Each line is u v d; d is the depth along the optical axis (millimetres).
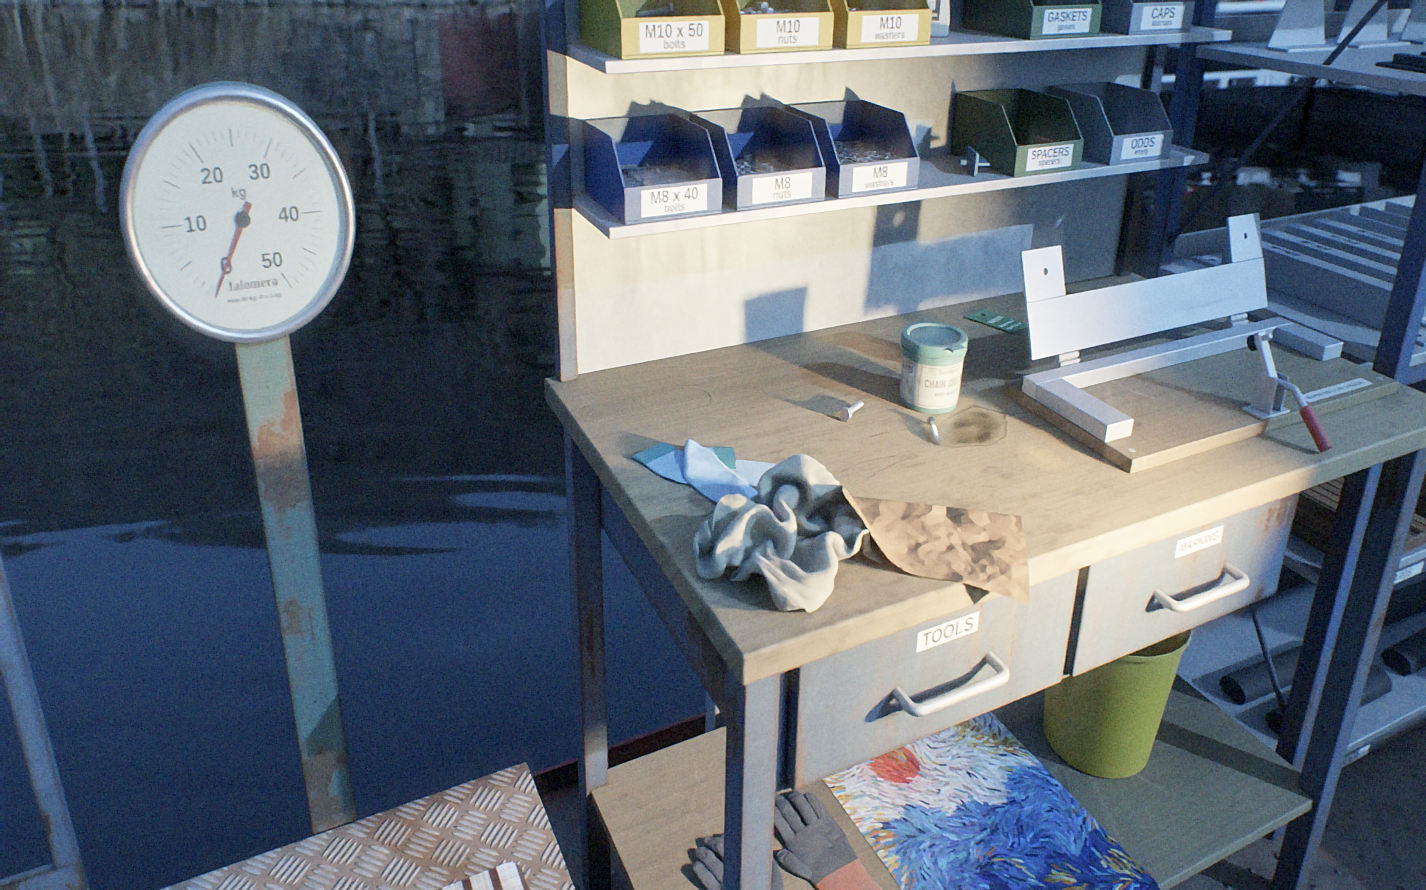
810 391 1552
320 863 1535
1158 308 1635
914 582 1122
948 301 1896
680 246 1600
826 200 1492
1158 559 1314
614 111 1480
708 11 1363
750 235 1653
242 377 1327
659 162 1531
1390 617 2406
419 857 1549
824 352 1688
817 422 1461
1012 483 1319
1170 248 2093
